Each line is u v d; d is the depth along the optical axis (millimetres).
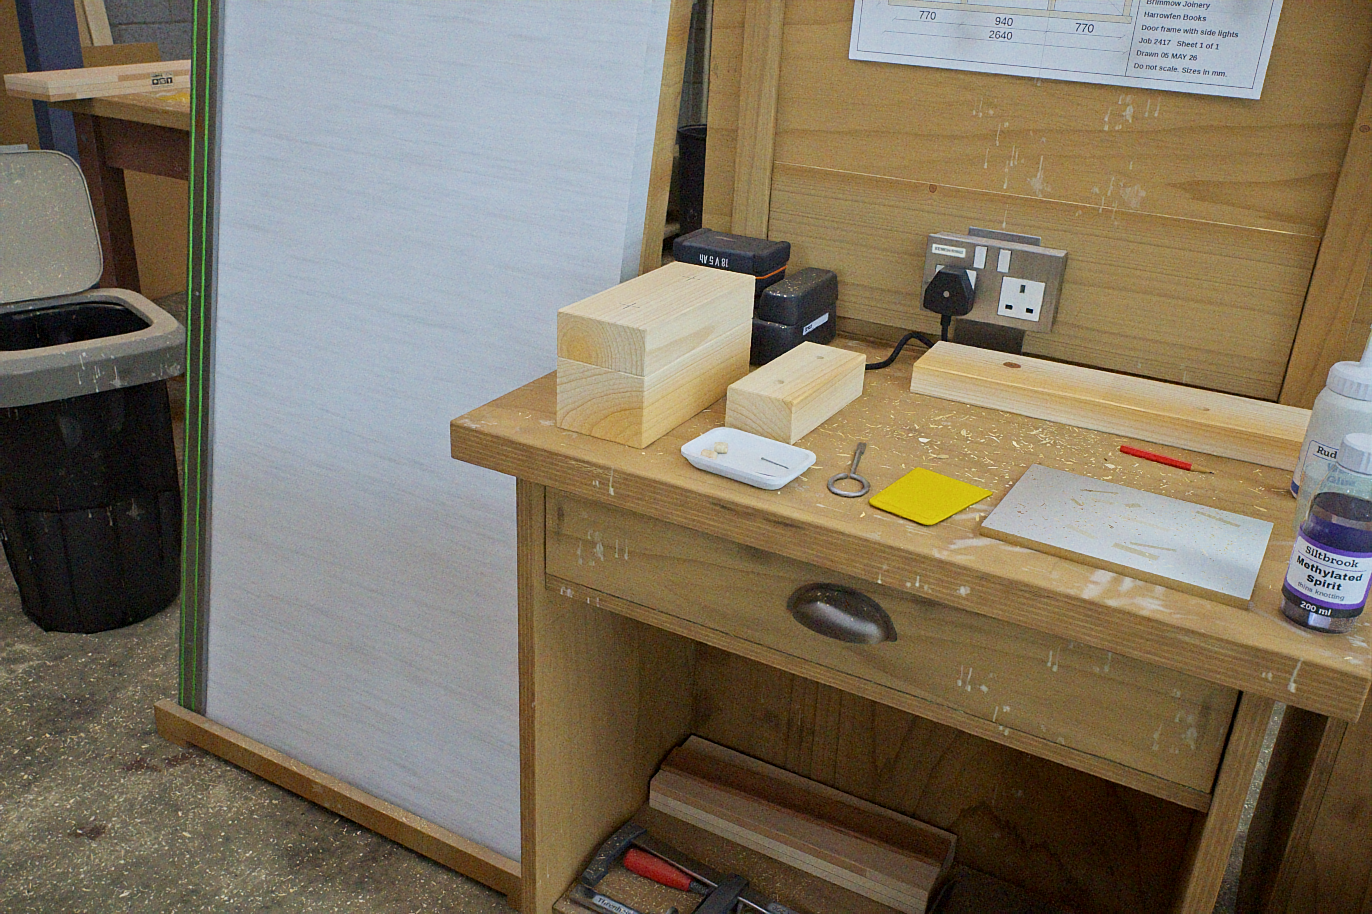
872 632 1015
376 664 1768
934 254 1295
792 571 1056
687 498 1015
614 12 1396
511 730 1666
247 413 1805
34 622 2305
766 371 1153
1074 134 1225
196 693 1959
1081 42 1190
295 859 1758
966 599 917
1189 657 845
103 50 4028
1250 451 1109
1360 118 1086
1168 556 913
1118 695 943
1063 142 1233
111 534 2210
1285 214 1156
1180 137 1178
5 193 2217
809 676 1088
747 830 1499
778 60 1344
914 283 1359
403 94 1562
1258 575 910
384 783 1804
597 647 1352
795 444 1105
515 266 1525
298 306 1717
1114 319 1263
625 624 1402
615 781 1483
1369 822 1237
